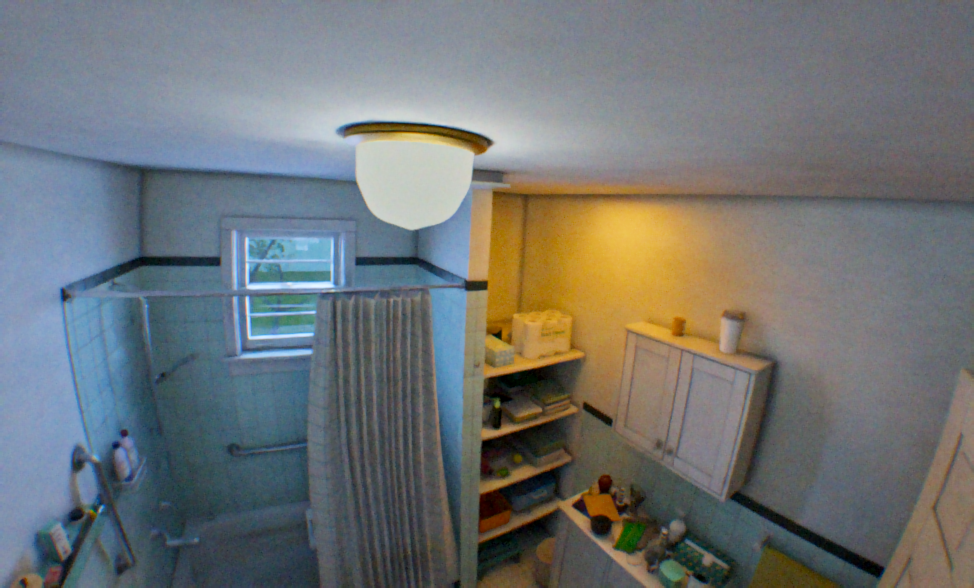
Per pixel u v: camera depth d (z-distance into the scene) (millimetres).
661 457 1414
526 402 2049
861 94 251
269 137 661
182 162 1123
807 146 457
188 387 1591
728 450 1168
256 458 1789
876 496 838
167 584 1099
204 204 1609
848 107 286
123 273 1248
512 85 351
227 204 1673
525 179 1415
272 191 1792
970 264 707
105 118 432
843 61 206
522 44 257
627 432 1585
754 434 1204
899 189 697
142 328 1337
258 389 1797
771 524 1112
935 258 789
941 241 776
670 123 441
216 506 1651
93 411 908
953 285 743
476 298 1646
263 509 1780
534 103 409
